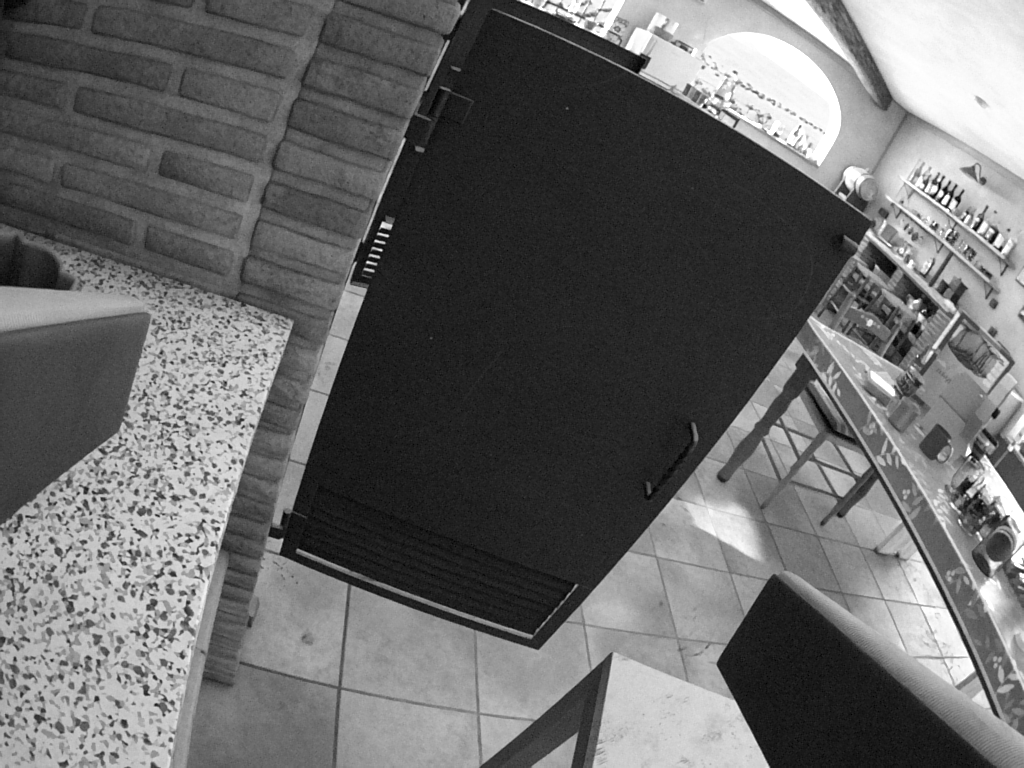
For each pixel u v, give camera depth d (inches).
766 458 118.74
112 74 19.60
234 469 19.58
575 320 32.59
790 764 2.20
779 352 32.61
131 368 2.42
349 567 44.50
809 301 30.89
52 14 17.33
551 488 38.57
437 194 29.54
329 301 26.76
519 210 29.72
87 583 14.00
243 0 18.88
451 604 45.84
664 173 28.19
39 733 10.21
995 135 150.76
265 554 58.56
